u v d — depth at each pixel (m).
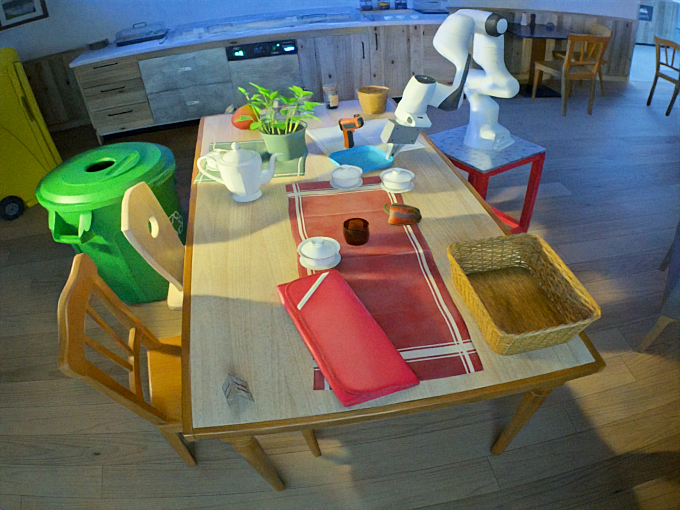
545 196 2.750
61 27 3.457
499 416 1.625
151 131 3.865
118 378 1.855
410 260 1.278
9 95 2.492
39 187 1.848
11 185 2.823
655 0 5.768
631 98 4.185
